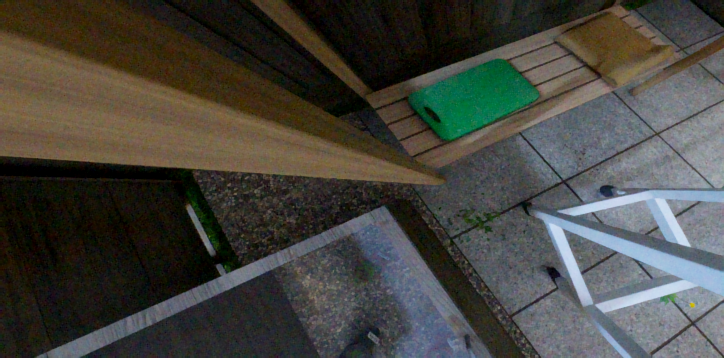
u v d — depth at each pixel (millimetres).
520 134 755
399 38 565
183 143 53
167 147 52
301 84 566
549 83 584
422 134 522
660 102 826
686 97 840
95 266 411
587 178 725
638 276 654
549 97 572
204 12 341
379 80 692
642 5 958
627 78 574
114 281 417
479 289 616
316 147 85
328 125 98
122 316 398
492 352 418
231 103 51
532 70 591
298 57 483
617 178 733
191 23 343
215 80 52
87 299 380
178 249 528
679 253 186
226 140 59
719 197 376
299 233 625
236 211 630
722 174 762
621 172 739
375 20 482
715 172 763
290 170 94
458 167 708
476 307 518
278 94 76
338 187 667
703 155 778
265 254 606
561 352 589
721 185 751
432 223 656
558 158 739
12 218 373
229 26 373
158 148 51
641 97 827
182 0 317
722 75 880
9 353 302
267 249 609
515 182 707
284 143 73
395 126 523
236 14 359
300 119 77
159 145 50
